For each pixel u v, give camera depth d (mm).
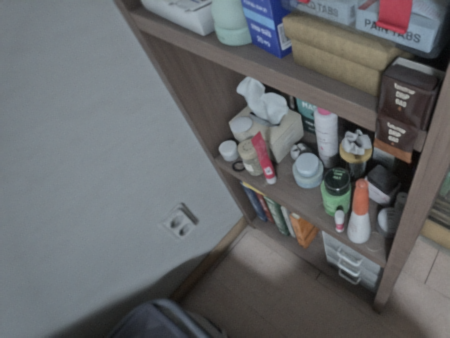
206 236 948
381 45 278
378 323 904
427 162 311
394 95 264
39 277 566
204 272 1003
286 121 741
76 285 635
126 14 475
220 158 771
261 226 1055
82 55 477
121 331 679
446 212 1001
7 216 485
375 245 614
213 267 1023
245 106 790
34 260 546
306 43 322
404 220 422
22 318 574
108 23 489
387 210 632
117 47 514
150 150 650
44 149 487
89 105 514
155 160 671
